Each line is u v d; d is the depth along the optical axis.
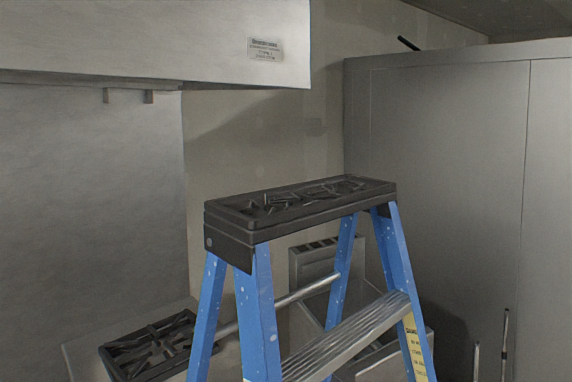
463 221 1.998
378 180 0.874
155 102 1.701
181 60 0.772
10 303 1.381
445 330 2.135
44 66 0.608
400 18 3.077
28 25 0.589
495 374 1.936
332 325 1.045
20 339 1.411
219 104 1.939
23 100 1.361
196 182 1.880
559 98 1.619
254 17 0.892
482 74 1.858
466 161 1.957
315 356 0.648
